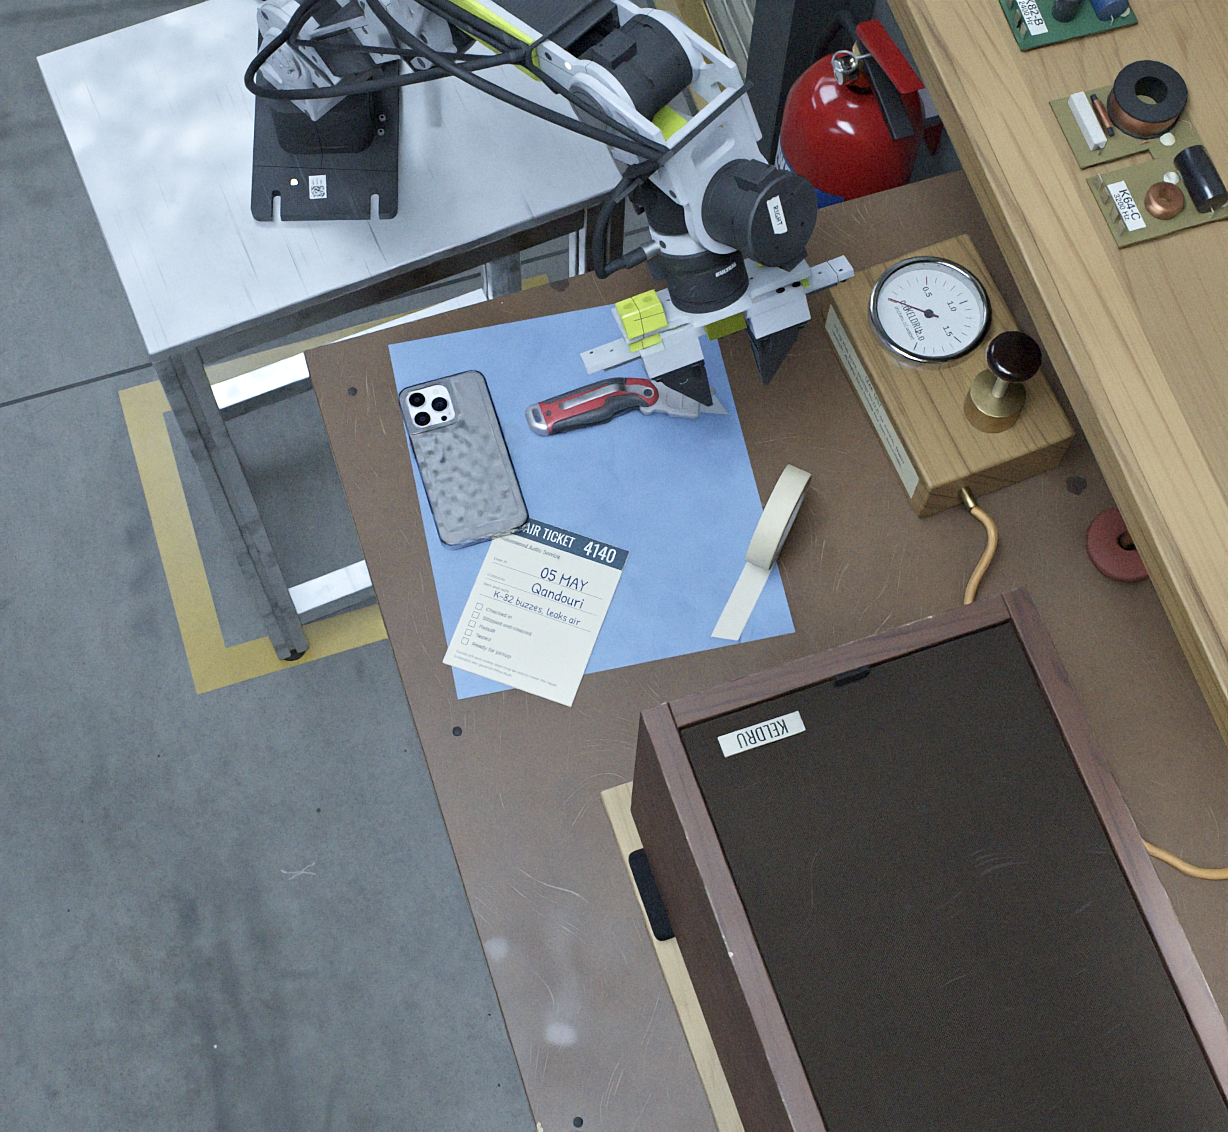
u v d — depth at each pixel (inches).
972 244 64.72
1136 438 46.03
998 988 47.58
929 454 61.86
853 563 63.42
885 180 80.76
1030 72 49.77
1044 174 48.66
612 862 59.68
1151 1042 47.17
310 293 67.95
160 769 95.34
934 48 49.71
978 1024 47.25
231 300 67.79
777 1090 46.72
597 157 70.17
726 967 48.84
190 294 67.85
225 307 67.69
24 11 111.52
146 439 101.80
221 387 96.92
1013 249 48.06
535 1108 56.98
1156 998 47.56
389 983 91.74
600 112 49.89
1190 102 49.52
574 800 60.38
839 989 47.51
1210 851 60.12
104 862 93.62
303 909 92.95
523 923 58.95
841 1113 46.44
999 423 61.48
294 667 97.37
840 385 65.78
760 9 92.87
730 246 51.52
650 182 52.23
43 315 104.38
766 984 47.46
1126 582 63.34
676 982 57.91
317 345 103.98
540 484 64.25
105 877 93.35
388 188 69.10
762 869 48.56
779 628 62.55
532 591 62.76
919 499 62.78
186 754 95.64
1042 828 49.06
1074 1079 46.82
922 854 48.77
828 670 50.44
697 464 64.61
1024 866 48.70
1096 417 46.06
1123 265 47.75
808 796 49.26
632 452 64.73
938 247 64.63
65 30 111.09
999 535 63.87
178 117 70.50
